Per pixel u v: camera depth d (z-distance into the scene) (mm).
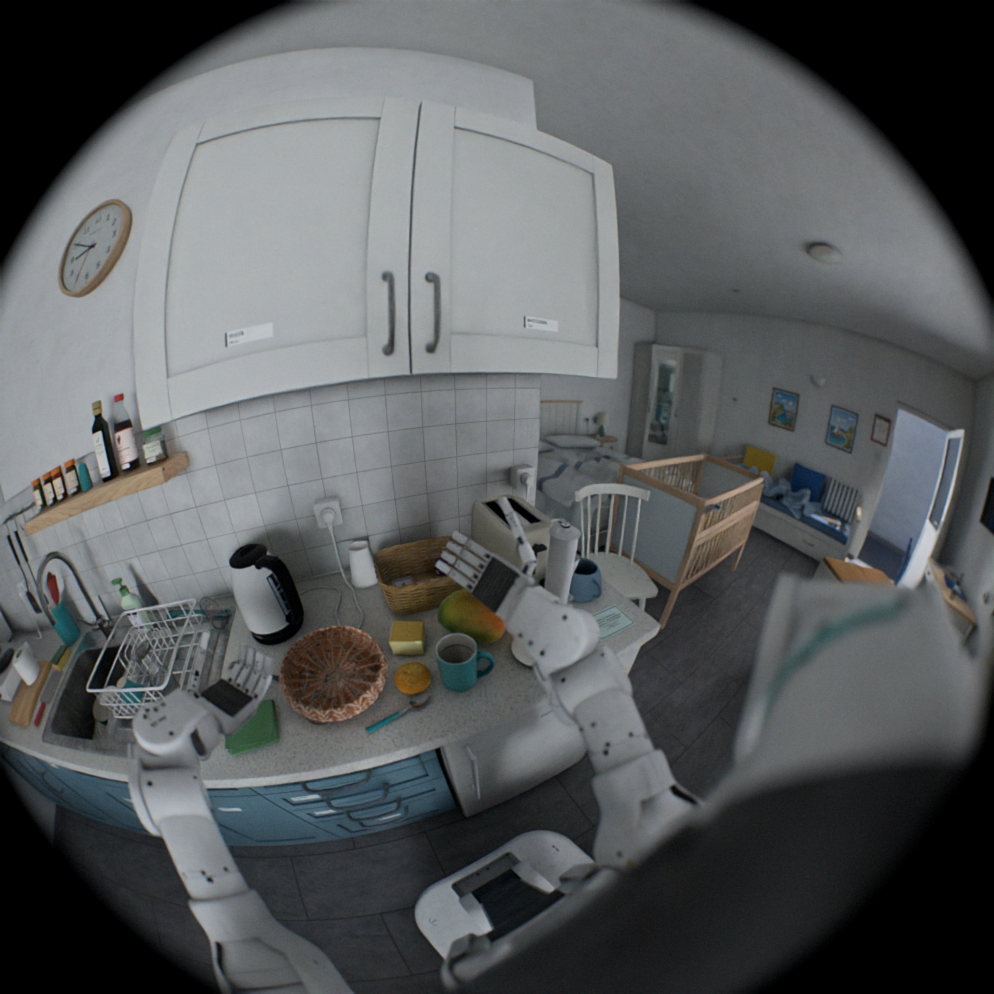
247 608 557
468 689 559
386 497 891
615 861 169
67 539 356
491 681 583
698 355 3408
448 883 446
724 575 2259
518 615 407
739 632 1658
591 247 523
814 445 2546
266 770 341
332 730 450
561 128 684
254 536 740
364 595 815
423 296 441
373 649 628
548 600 395
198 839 97
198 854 81
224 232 237
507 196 407
